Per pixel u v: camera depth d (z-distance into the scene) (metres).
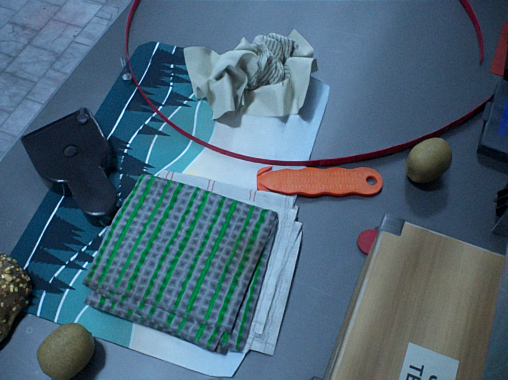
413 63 0.673
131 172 0.579
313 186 0.565
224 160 0.588
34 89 1.829
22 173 0.583
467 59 0.678
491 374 0.103
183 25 0.710
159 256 0.506
